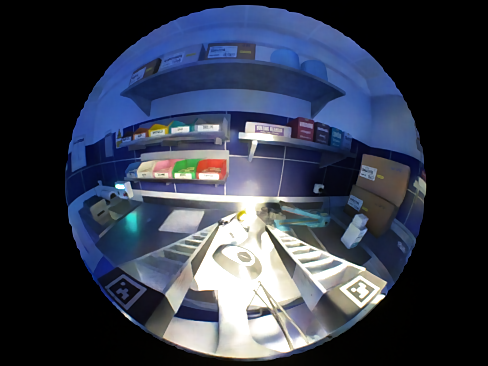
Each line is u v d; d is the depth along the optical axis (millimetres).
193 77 397
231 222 272
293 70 326
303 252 72
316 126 469
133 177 525
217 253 182
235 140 707
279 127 501
